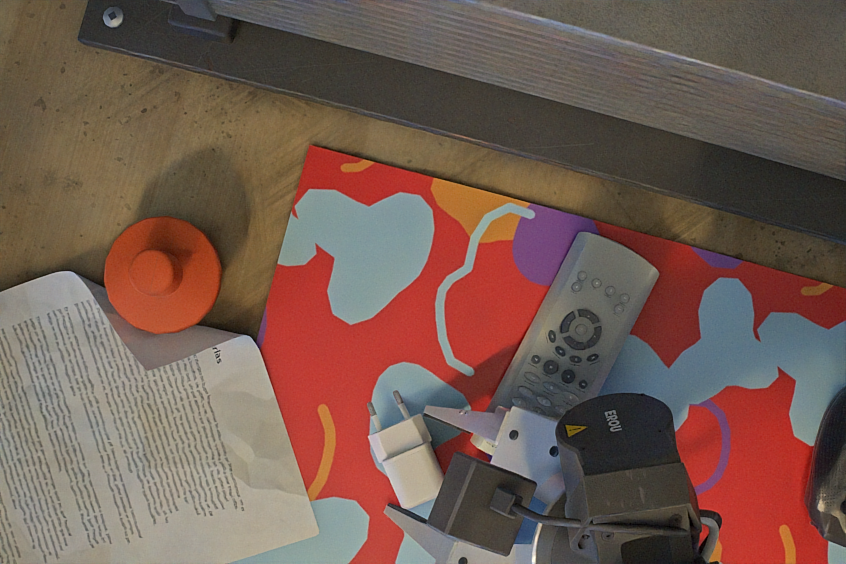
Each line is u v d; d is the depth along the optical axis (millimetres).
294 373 892
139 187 903
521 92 885
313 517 887
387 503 887
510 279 892
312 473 889
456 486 720
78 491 895
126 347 898
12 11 910
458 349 891
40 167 905
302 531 887
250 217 900
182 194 902
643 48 680
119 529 893
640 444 678
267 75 889
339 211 896
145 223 859
